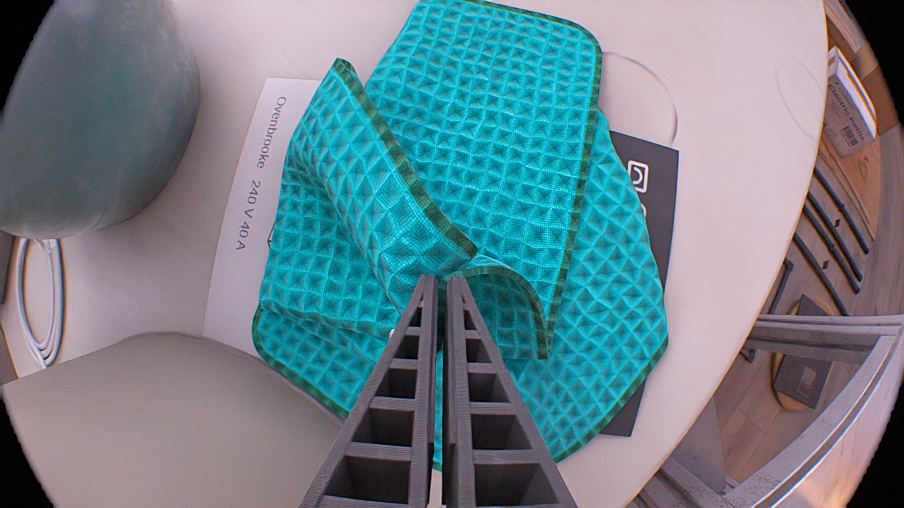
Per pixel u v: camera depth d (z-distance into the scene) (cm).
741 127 18.6
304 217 17.6
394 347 9.0
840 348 29.2
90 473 6.4
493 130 18.5
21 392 6.5
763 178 18.3
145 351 15.2
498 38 19.1
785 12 19.2
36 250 20.7
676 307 18.1
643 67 19.2
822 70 18.6
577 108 17.9
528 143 18.4
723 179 18.4
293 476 13.0
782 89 18.7
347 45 20.1
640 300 17.2
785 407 82.3
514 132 18.5
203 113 20.3
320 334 17.7
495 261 14.1
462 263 13.0
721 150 18.6
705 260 18.2
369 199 12.9
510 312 15.6
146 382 12.5
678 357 17.8
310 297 16.8
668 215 18.3
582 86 18.2
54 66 7.4
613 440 17.7
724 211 18.3
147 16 11.9
